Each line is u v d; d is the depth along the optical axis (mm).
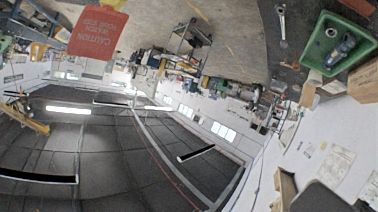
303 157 505
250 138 4713
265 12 193
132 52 5292
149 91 4340
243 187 2346
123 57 8148
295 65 330
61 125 2091
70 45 167
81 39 195
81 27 167
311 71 265
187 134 7003
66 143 1721
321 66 172
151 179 2608
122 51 5371
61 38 897
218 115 6283
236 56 2290
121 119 5538
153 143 3849
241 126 5172
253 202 943
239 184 3036
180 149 4978
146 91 4604
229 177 3608
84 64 6526
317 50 142
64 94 4161
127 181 2144
